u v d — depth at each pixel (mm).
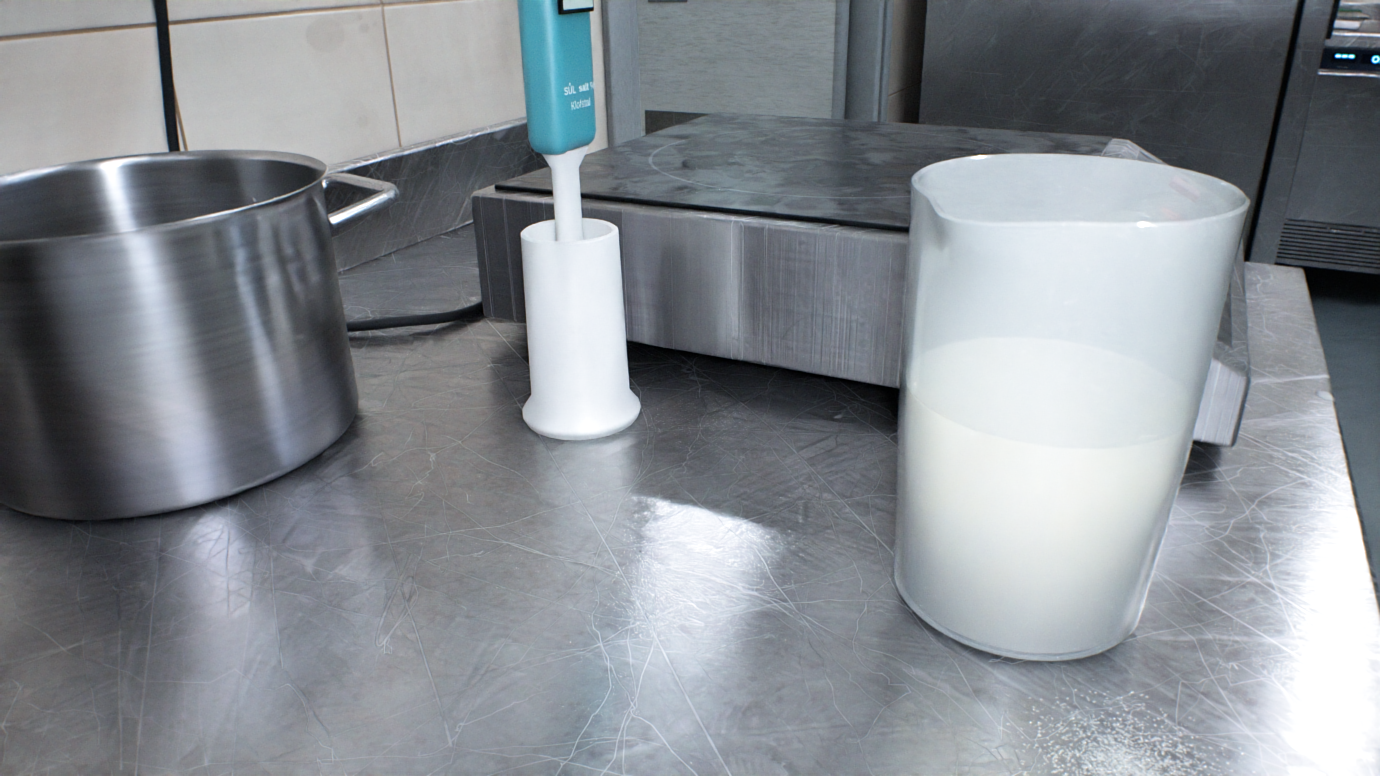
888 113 2204
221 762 295
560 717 311
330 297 476
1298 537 397
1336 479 439
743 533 409
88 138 612
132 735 306
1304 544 392
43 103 583
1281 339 599
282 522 423
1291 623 346
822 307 506
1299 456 460
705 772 289
